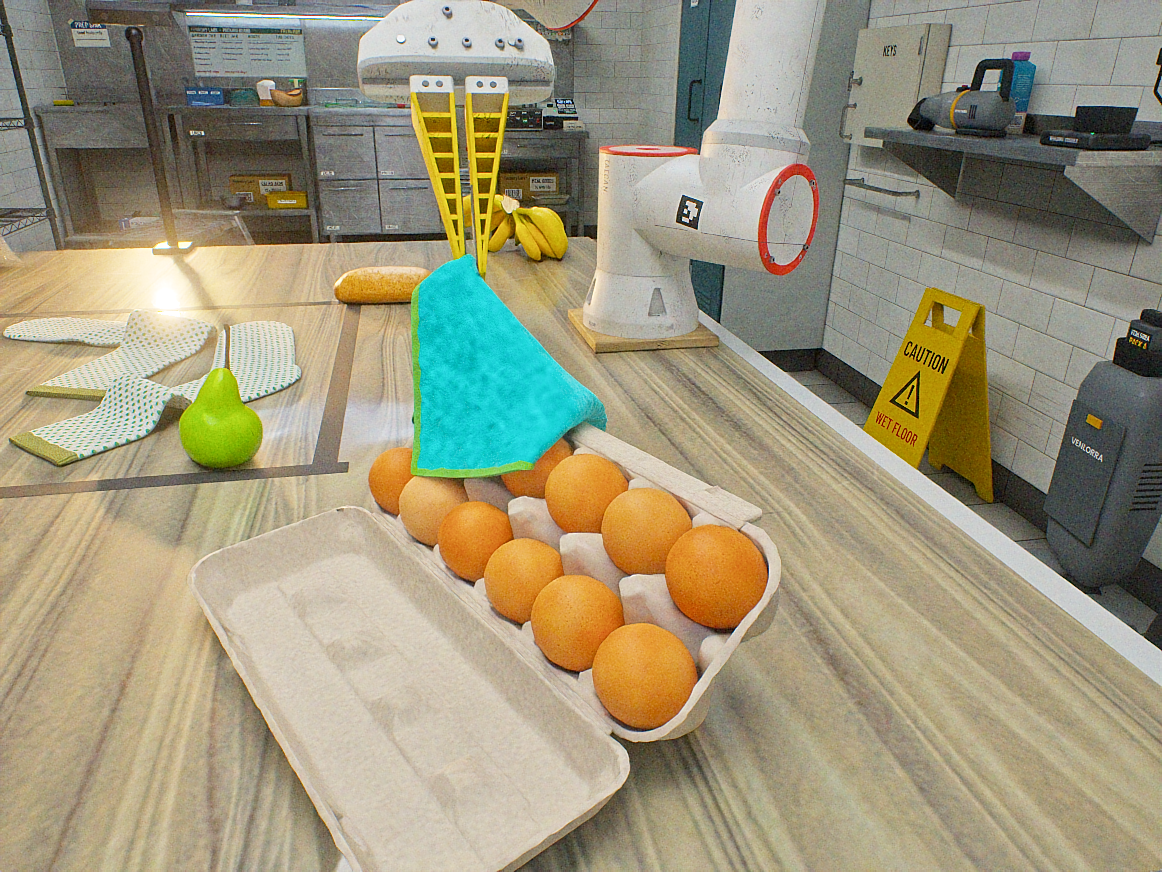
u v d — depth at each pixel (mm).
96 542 574
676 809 371
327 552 543
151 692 436
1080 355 2035
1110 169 1720
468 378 485
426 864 339
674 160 924
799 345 3312
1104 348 1962
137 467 683
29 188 4509
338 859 345
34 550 563
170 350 948
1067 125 2006
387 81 521
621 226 962
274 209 5085
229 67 5166
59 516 606
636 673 347
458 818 355
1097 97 1935
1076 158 1633
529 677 405
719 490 422
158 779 383
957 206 2457
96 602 509
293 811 367
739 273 3139
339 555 546
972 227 2397
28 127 3341
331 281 1299
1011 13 2189
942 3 2464
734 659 467
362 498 638
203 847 350
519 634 421
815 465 703
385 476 522
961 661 468
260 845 351
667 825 363
